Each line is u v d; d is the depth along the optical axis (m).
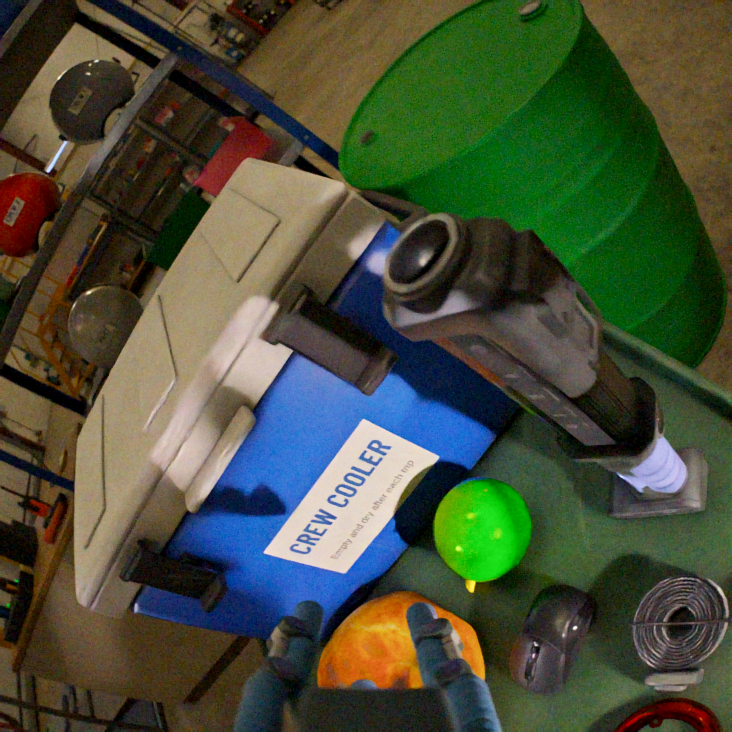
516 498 0.433
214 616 0.492
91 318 1.277
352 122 1.069
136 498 0.397
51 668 1.569
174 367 0.427
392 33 4.086
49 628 1.488
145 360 0.501
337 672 0.508
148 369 0.478
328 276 0.386
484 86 0.754
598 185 0.762
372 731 0.081
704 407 0.392
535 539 0.467
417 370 0.460
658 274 0.926
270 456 0.434
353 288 0.399
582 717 0.343
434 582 0.527
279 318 0.369
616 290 0.936
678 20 1.600
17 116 10.967
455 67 0.860
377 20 4.707
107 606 0.429
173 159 6.398
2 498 6.533
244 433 0.388
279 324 0.368
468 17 0.938
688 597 0.313
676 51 1.561
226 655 2.021
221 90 6.223
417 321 0.187
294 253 0.367
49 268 6.235
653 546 0.377
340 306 0.401
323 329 0.381
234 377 0.389
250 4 11.609
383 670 0.495
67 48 10.724
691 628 0.317
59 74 11.011
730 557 0.320
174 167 6.174
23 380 1.584
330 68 4.917
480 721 0.137
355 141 1.020
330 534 0.505
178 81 1.401
